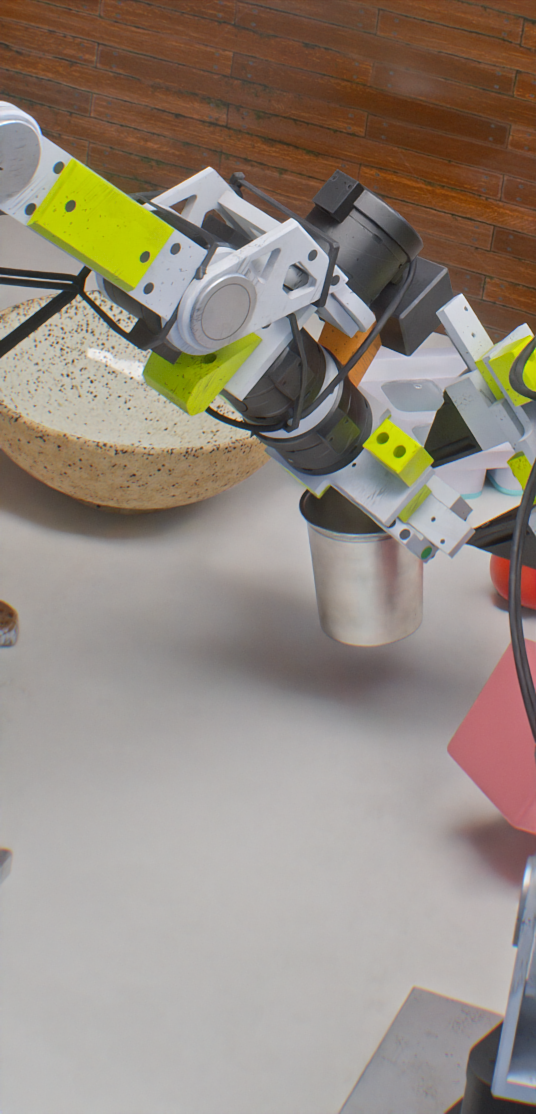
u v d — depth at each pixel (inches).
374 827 70.81
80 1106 61.34
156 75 93.53
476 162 91.03
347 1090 62.76
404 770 72.95
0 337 83.37
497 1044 59.01
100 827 69.49
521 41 89.26
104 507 81.57
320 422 69.41
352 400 70.37
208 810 70.57
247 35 92.07
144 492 78.93
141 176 94.89
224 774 71.89
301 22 91.35
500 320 92.53
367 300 68.68
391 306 69.34
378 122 91.63
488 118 90.42
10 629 75.16
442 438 71.49
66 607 77.32
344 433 69.64
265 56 92.11
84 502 81.80
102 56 93.92
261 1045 63.65
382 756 73.35
